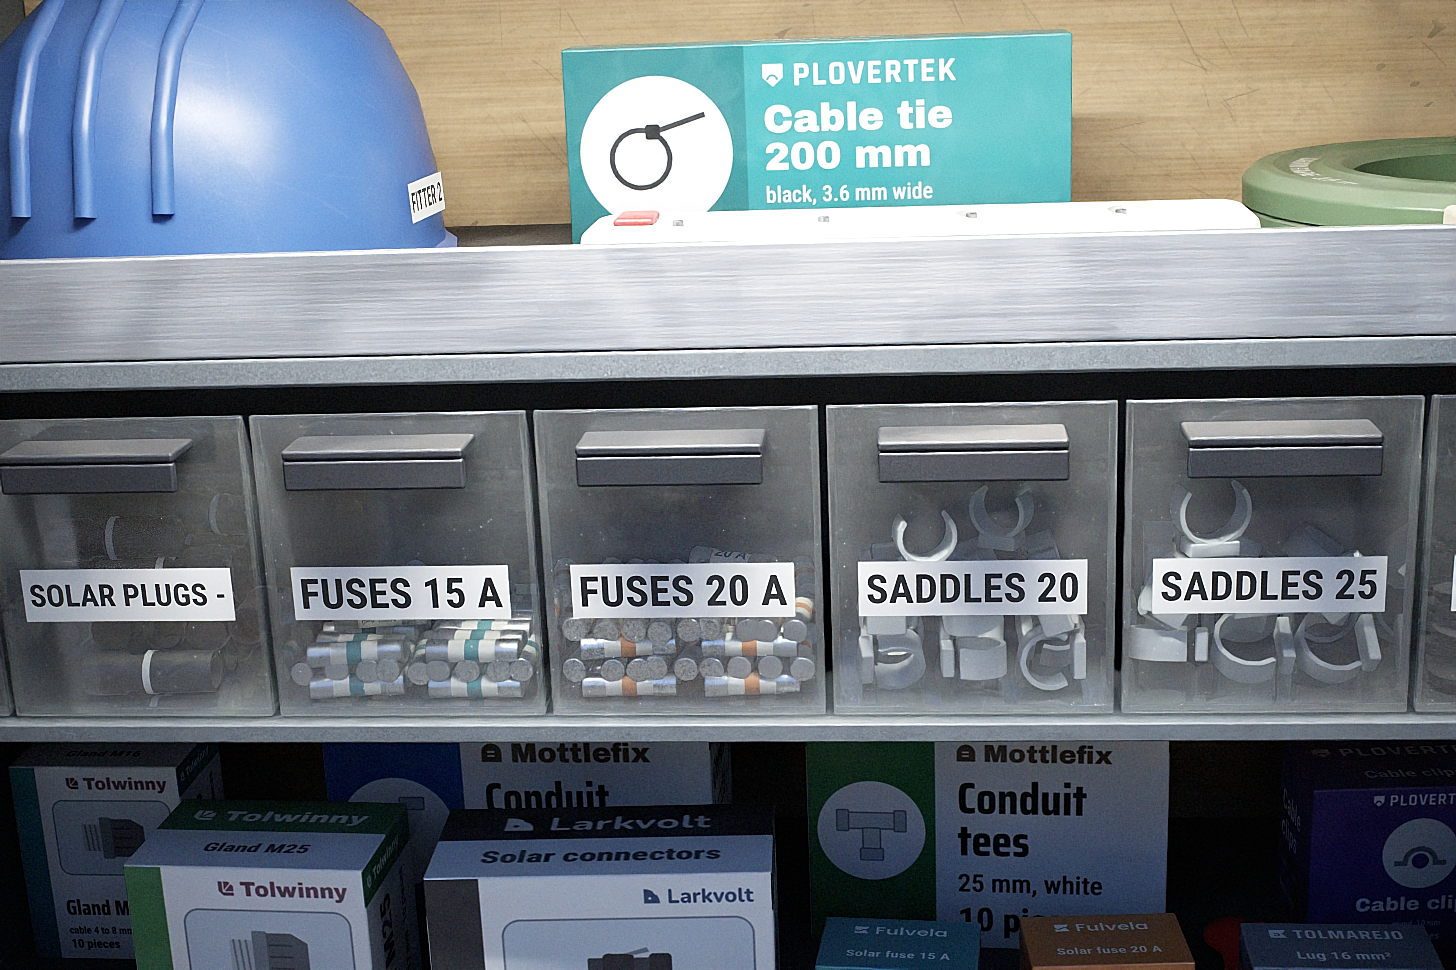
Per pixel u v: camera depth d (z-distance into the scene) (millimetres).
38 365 754
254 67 833
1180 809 1138
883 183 929
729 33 1039
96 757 1001
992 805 976
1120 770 962
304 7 873
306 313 739
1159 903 978
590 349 734
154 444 751
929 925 871
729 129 927
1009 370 723
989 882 988
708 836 865
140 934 867
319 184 847
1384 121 1023
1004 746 966
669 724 773
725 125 927
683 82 923
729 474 721
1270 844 1097
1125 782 963
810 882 1001
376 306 736
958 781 975
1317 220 844
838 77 917
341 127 858
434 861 851
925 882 992
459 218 1078
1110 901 981
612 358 734
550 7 1043
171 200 811
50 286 745
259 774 1181
